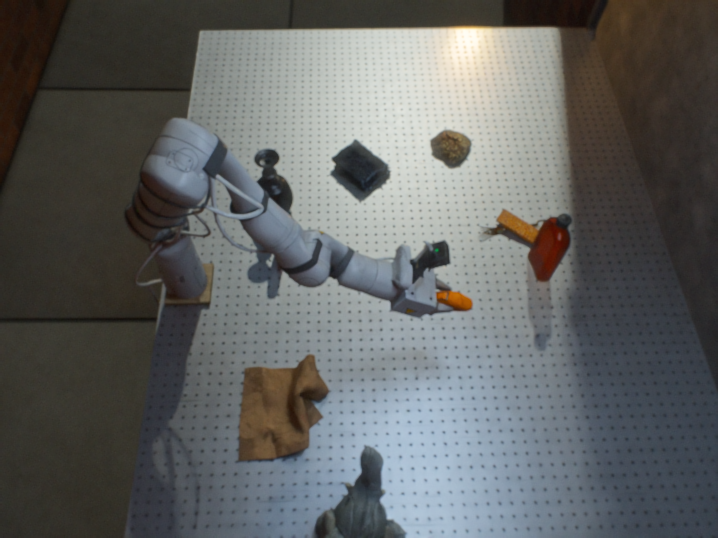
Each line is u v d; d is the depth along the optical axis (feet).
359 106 5.899
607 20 6.162
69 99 9.562
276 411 4.338
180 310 4.741
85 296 7.796
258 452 4.169
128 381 7.229
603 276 4.968
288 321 4.709
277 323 4.733
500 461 4.195
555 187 5.432
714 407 4.421
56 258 8.077
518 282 4.925
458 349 4.615
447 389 4.452
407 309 3.749
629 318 4.777
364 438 4.258
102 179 8.767
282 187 4.942
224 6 10.791
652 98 5.315
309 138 5.677
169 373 4.476
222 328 4.669
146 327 7.591
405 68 6.183
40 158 8.944
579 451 4.240
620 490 4.113
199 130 2.642
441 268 4.979
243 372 4.508
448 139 5.531
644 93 5.450
